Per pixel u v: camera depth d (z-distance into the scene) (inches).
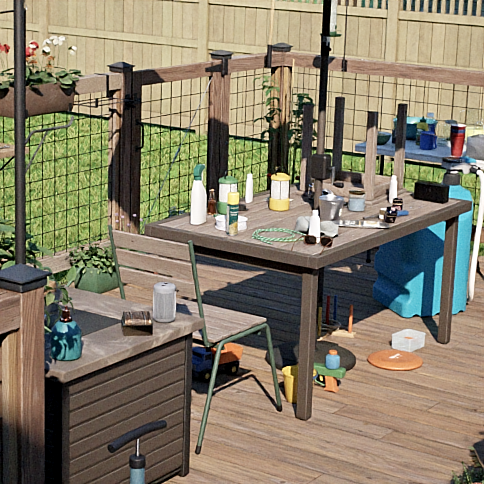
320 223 239.50
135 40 625.55
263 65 363.83
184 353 203.63
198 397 242.78
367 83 563.56
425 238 289.84
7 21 667.38
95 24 637.68
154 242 214.49
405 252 291.44
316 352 261.86
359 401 243.45
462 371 260.93
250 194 262.93
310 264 224.53
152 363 197.64
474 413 239.47
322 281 291.63
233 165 544.77
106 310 206.42
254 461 215.78
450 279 272.96
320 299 262.41
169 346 200.13
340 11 563.25
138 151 325.17
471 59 535.54
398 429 230.94
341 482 209.10
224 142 354.40
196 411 236.08
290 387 240.28
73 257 306.72
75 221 437.21
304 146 269.55
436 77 346.69
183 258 212.47
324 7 247.35
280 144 377.08
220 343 217.89
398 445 224.39
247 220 248.41
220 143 353.02
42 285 141.12
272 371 232.95
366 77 562.99
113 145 319.09
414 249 290.36
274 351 263.03
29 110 281.20
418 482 210.10
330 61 363.08
